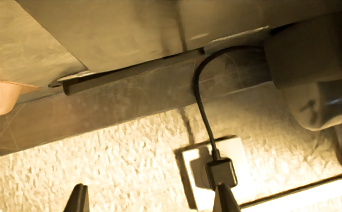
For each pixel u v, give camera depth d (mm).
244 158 608
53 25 147
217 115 618
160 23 191
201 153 602
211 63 601
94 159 599
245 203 619
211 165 579
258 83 607
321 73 437
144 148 606
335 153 634
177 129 612
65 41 176
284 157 626
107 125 584
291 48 482
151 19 178
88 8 138
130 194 603
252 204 614
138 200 604
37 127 575
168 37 232
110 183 601
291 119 629
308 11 277
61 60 355
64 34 164
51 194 592
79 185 106
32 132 574
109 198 600
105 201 599
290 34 477
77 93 453
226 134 619
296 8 252
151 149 607
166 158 609
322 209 630
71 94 448
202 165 602
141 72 431
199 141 615
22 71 357
